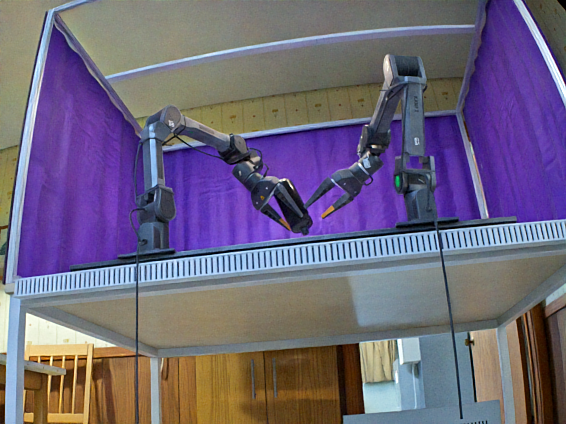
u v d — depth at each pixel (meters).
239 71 2.836
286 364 2.186
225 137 1.495
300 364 2.173
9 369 1.174
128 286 1.128
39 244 1.439
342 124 2.242
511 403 1.746
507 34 1.366
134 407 2.745
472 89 1.894
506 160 1.646
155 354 2.098
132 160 2.189
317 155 2.256
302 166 2.264
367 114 2.896
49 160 1.526
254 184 1.525
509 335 2.643
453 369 4.681
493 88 1.645
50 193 1.521
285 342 2.016
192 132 1.411
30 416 2.629
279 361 2.196
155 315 1.515
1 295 3.126
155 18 2.378
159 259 1.161
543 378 2.293
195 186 2.358
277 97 3.055
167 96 3.040
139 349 1.939
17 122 3.162
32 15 2.243
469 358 4.670
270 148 2.320
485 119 1.811
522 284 1.340
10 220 1.283
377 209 2.126
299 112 2.995
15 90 2.830
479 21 1.531
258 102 3.074
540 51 1.147
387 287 1.308
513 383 2.594
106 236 1.892
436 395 4.656
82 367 2.872
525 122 1.426
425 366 4.751
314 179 2.225
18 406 1.156
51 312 1.357
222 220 2.279
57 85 1.580
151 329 1.718
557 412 2.199
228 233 2.261
